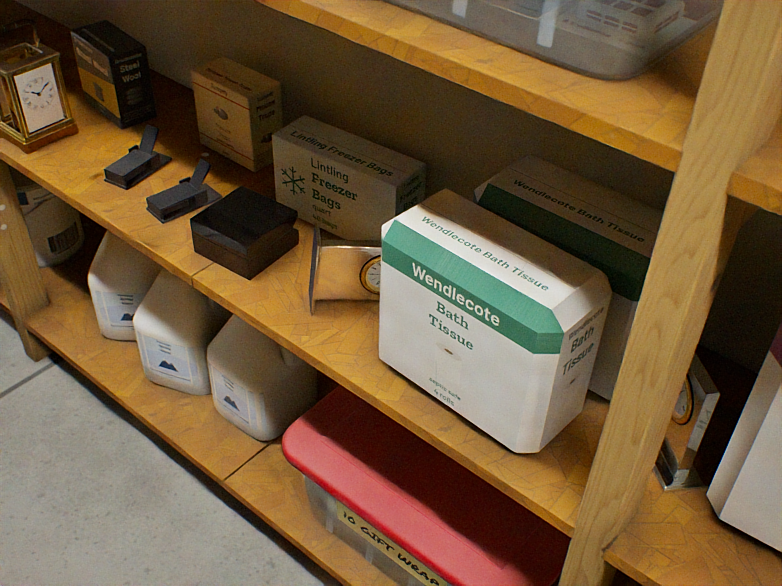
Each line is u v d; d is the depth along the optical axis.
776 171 0.568
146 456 1.605
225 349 1.418
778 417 0.750
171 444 1.492
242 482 1.420
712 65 0.541
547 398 0.860
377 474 1.222
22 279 1.653
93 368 1.602
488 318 0.841
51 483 1.554
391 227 0.899
